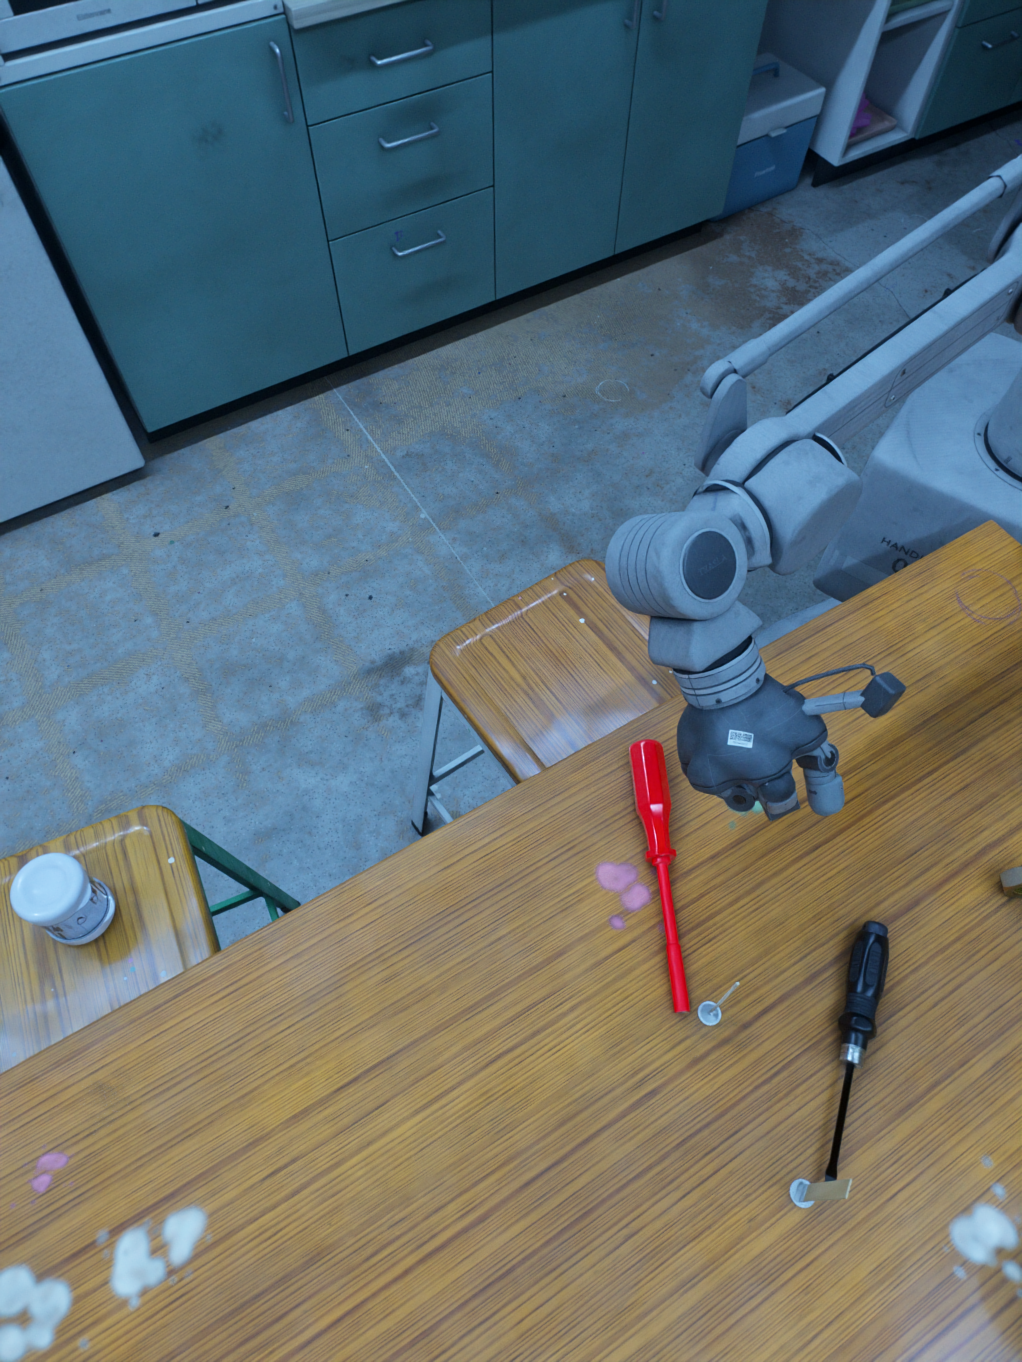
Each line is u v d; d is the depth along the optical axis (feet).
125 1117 2.310
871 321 8.622
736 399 2.006
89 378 6.551
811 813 2.759
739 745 1.981
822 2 8.682
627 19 6.839
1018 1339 2.085
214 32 5.480
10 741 6.229
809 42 9.005
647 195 8.247
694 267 9.030
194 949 3.372
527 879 2.645
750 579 7.008
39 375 6.335
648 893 2.625
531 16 6.427
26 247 5.674
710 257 9.117
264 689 6.461
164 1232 2.180
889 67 9.484
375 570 7.023
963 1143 2.295
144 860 3.558
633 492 7.465
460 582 6.969
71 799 6.010
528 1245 2.174
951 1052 2.407
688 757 2.149
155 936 3.404
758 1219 2.205
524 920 2.582
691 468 7.610
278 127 6.072
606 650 4.087
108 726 6.296
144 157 5.769
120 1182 2.235
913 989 2.491
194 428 7.806
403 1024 2.433
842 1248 2.175
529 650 4.083
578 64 6.902
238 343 7.137
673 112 7.710
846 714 2.940
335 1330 2.084
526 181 7.441
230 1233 2.181
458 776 6.121
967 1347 2.076
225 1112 2.318
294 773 6.122
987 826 2.742
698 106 7.803
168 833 3.608
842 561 4.267
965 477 3.692
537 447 7.722
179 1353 2.059
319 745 6.233
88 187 5.725
